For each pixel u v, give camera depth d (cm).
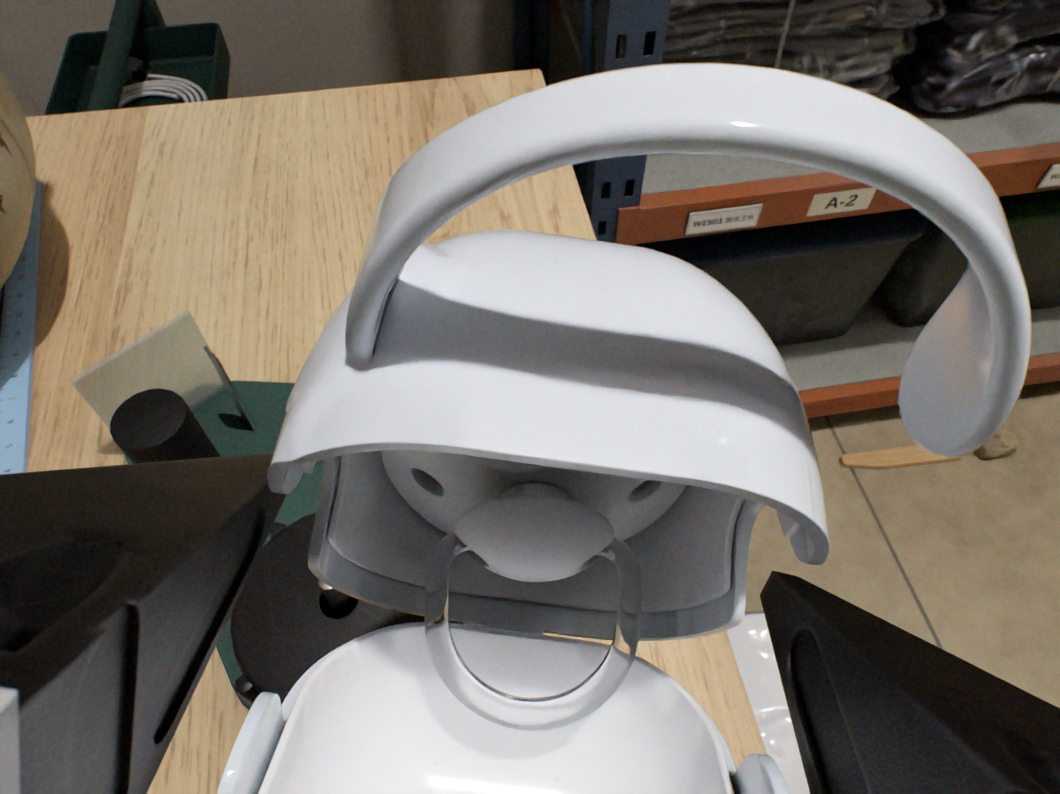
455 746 12.6
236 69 112.5
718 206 79.6
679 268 9.4
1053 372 121.8
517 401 7.5
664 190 79.7
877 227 103.1
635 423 7.5
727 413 7.8
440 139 6.5
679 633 12.5
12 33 103.6
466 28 113.5
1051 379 123.6
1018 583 111.6
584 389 7.7
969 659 105.2
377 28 111.2
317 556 11.1
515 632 12.3
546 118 5.8
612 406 7.6
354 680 11.9
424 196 6.2
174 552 6.7
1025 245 110.3
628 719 12.5
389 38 112.7
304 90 116.9
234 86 114.5
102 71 76.2
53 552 6.2
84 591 6.0
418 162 6.7
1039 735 7.7
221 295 37.2
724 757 10.6
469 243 9.3
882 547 114.8
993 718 7.8
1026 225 105.2
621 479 11.4
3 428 32.4
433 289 8.3
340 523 11.5
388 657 12.2
